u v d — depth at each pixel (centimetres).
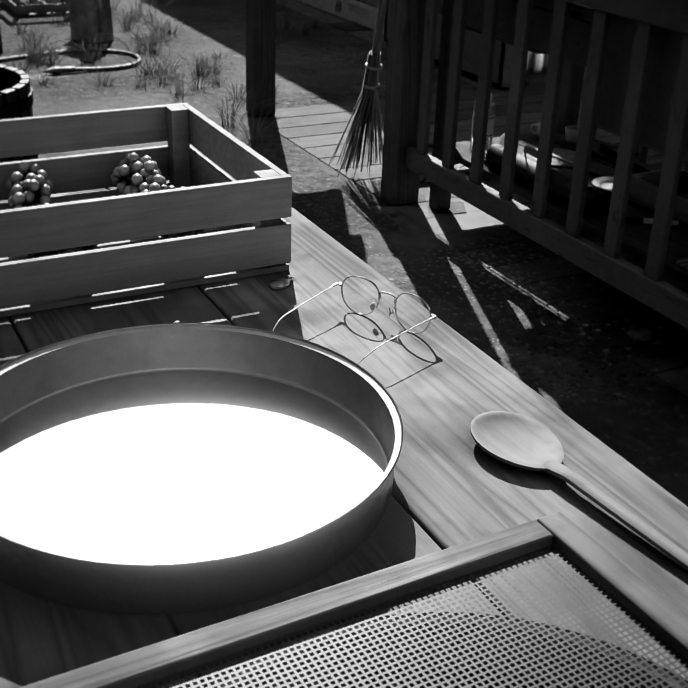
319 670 65.8
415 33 353.4
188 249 125.8
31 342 114.6
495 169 346.1
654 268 271.7
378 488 83.6
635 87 266.5
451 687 64.9
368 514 84.6
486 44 318.7
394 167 372.0
